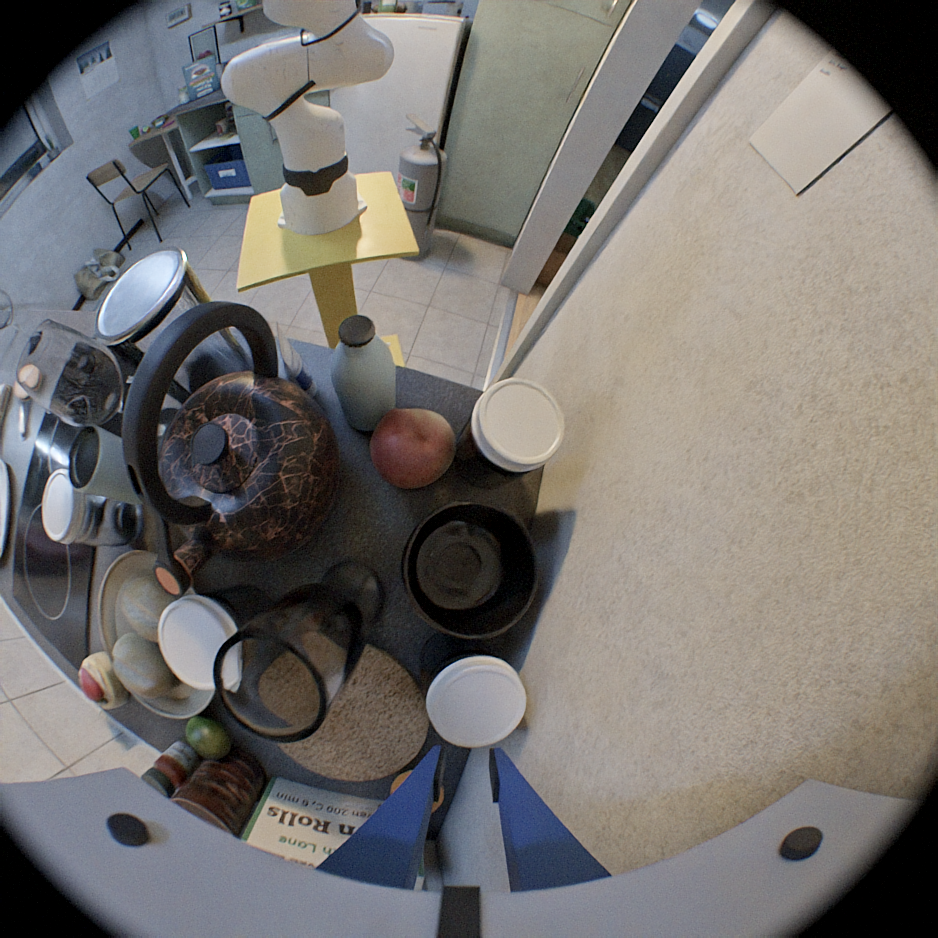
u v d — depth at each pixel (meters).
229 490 0.209
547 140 0.889
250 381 0.222
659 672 0.128
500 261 1.590
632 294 0.253
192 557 0.187
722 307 0.138
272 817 0.180
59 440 0.255
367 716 0.285
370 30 0.132
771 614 0.080
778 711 0.057
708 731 0.083
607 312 0.302
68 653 0.199
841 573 0.054
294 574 0.312
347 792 0.263
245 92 0.160
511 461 0.242
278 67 0.142
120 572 0.253
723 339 0.137
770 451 0.101
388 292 1.425
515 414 0.250
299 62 0.148
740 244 0.115
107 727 0.183
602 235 0.329
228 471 0.211
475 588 0.330
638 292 0.242
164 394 0.122
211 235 1.334
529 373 0.571
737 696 0.079
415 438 0.288
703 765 0.075
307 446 0.231
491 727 0.200
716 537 0.124
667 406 0.185
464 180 1.210
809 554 0.071
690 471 0.154
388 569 0.331
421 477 0.297
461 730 0.196
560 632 0.238
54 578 0.218
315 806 0.223
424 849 0.243
